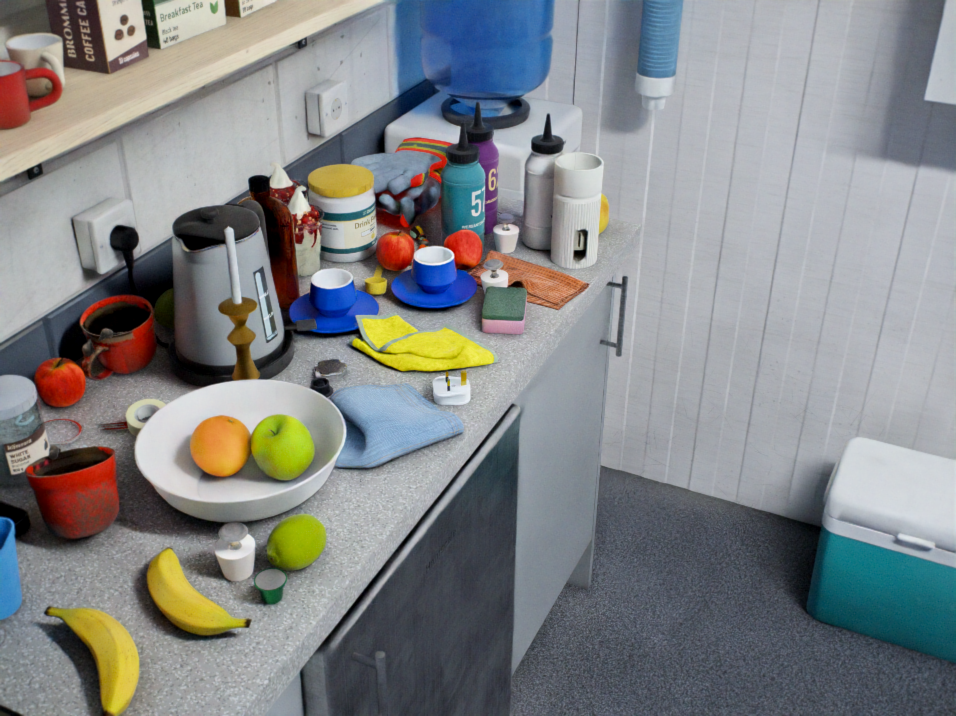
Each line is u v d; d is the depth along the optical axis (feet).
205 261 4.983
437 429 4.851
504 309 5.700
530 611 7.070
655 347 8.883
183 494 4.523
